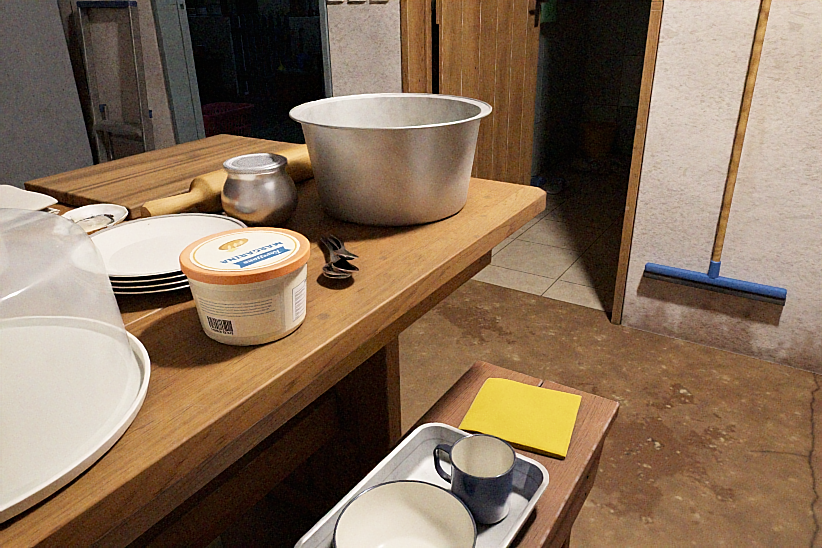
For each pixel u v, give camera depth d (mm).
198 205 876
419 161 789
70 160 3309
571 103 4211
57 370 508
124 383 489
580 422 973
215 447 471
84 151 3363
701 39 1729
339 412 1246
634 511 1393
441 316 2243
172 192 932
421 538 766
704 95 1774
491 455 833
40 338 556
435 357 1993
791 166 1720
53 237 769
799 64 1629
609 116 4326
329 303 634
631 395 1790
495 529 782
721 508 1397
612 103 4284
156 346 562
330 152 802
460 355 2001
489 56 2612
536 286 2457
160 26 2875
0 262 700
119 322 604
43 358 525
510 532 715
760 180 1773
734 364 1927
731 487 1455
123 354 535
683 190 1895
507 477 767
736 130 1761
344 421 1247
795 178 1725
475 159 2714
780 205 1768
